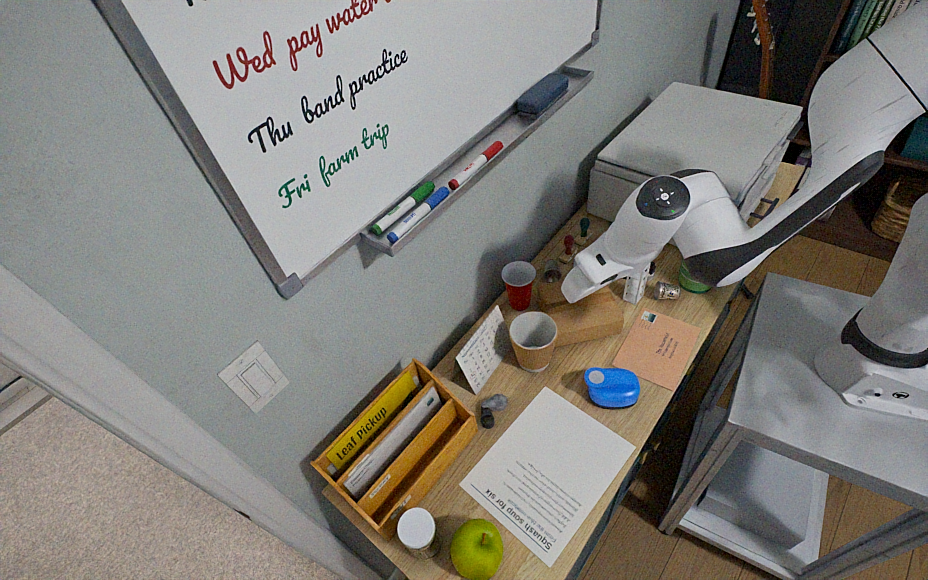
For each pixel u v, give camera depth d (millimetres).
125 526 1801
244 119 523
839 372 926
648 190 663
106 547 1760
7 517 1899
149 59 430
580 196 1388
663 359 1018
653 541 1509
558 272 1210
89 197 452
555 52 946
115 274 499
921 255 722
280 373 737
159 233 516
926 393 857
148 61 430
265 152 558
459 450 939
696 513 1407
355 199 698
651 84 1453
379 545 862
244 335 661
